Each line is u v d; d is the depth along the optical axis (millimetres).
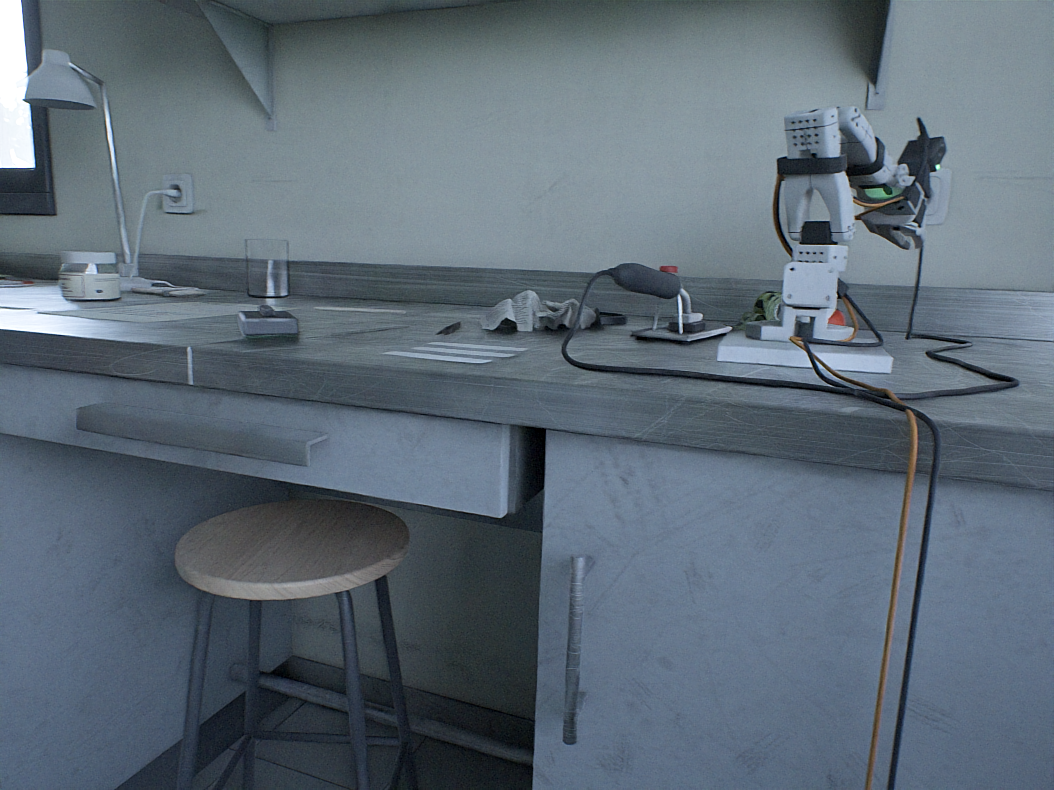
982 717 548
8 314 989
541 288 1321
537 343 858
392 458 701
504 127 1323
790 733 603
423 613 1557
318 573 889
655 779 655
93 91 1656
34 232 1795
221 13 1348
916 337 1046
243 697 1533
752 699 610
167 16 1550
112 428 783
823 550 570
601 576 642
